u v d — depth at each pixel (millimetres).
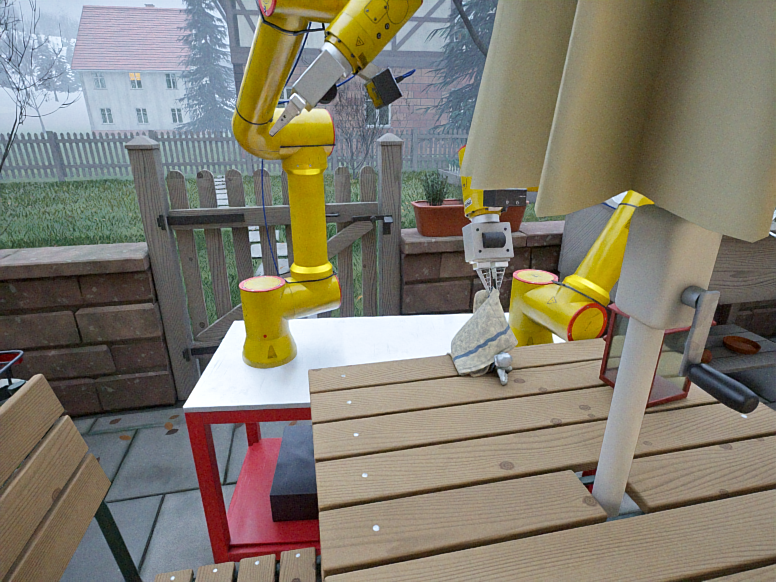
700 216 283
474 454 671
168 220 1771
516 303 1189
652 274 469
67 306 1768
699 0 302
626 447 564
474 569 500
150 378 1937
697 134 292
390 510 576
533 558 512
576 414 761
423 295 2066
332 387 841
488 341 861
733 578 489
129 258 1716
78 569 1278
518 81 402
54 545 578
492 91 412
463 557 514
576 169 315
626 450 566
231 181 1798
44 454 603
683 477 626
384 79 664
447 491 605
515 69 399
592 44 291
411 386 843
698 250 445
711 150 277
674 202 311
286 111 632
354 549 524
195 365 2047
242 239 1889
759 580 487
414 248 1938
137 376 1922
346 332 1347
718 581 486
